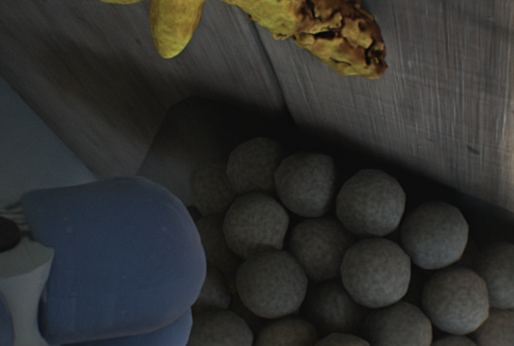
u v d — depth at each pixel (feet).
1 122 1.380
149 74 1.020
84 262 0.335
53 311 0.335
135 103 1.139
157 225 0.345
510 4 0.592
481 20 0.625
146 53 0.964
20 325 0.334
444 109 0.778
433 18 0.651
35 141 1.476
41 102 1.329
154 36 0.660
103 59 1.040
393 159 0.935
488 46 0.652
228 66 0.900
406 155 0.910
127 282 0.339
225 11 0.789
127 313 0.344
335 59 0.668
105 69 1.069
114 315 0.343
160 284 0.343
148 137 1.254
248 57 0.859
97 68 1.078
